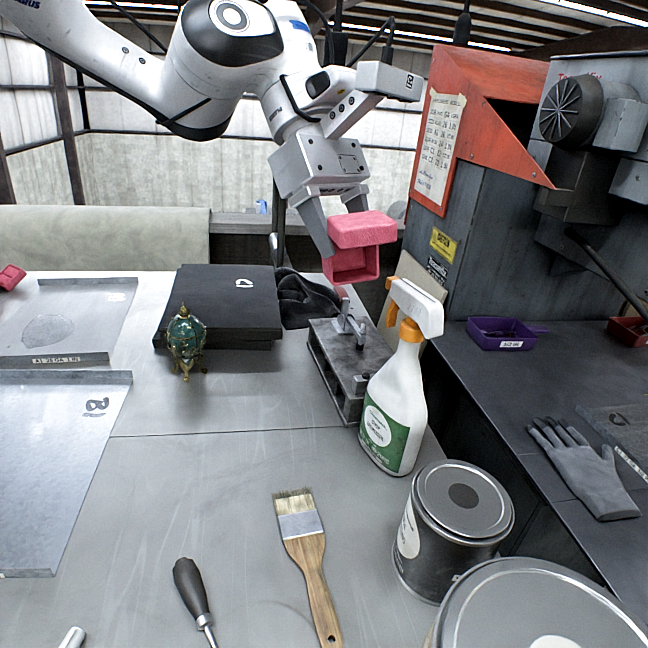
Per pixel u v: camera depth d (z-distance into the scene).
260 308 0.863
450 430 1.273
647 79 0.652
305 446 0.620
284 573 0.449
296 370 0.788
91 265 1.329
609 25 9.614
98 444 0.584
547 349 1.040
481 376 0.909
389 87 0.387
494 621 0.244
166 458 0.576
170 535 0.475
